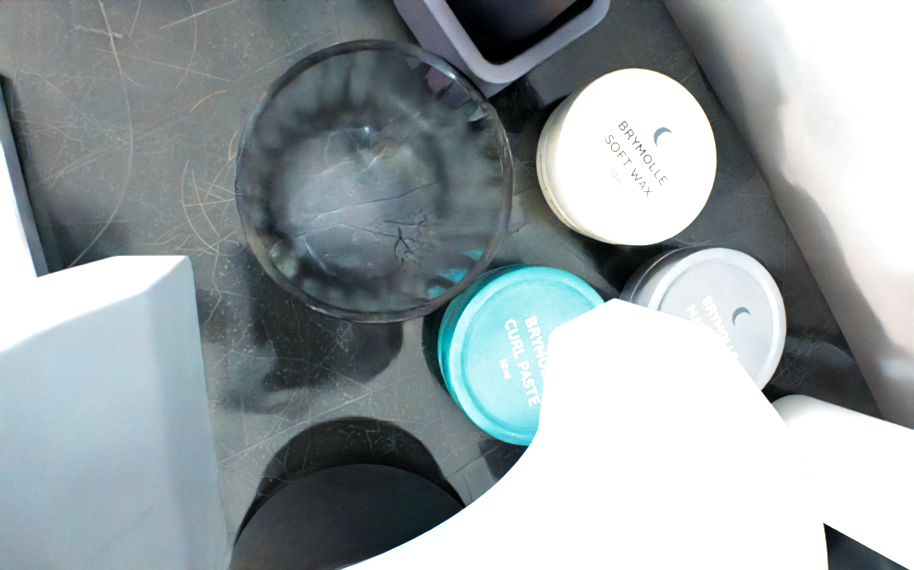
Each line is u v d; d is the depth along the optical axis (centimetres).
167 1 25.2
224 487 26.7
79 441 8.0
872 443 25.2
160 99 25.4
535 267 25.7
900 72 22.8
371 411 27.8
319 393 27.3
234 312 26.4
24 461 7.1
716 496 5.5
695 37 31.7
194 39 25.5
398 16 27.1
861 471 24.7
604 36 29.0
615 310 10.1
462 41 23.7
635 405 6.9
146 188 25.4
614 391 7.1
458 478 28.7
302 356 27.1
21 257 23.1
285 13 26.2
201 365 12.1
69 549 8.0
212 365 26.3
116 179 25.2
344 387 27.5
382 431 27.9
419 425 28.2
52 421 7.5
